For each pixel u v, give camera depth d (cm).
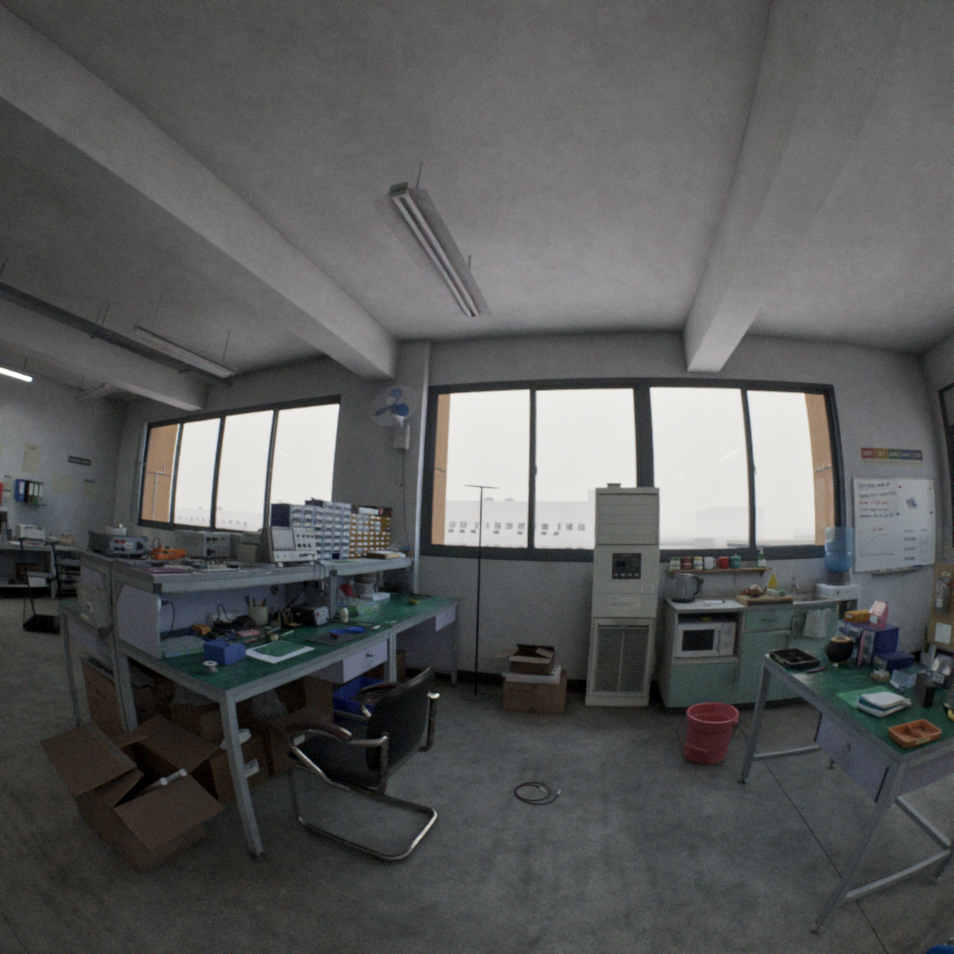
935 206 106.8
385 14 84.2
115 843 70.7
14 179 86.7
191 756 119.0
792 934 50.7
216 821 116.7
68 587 397.0
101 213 153.1
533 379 374.9
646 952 65.0
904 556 262.6
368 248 248.3
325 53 99.2
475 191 196.8
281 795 151.4
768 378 321.1
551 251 250.9
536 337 379.2
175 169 131.1
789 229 142.9
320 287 270.5
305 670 153.6
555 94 127.4
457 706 297.0
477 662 324.5
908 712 73.6
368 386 403.7
